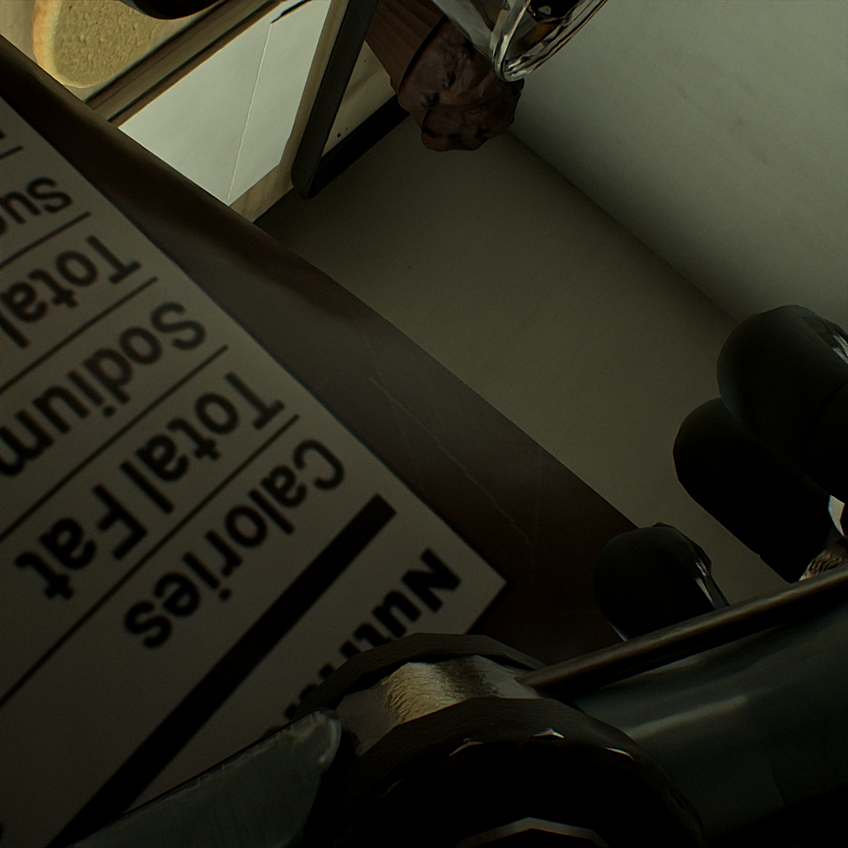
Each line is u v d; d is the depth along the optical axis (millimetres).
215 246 198
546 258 870
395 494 189
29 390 167
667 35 770
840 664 76
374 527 184
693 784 73
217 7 516
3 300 171
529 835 66
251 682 167
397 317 820
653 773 68
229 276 195
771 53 730
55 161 189
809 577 83
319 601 176
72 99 207
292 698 169
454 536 190
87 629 160
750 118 770
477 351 824
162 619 164
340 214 845
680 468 171
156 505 169
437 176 878
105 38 409
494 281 851
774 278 840
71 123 198
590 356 844
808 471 147
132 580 164
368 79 739
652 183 856
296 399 188
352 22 636
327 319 202
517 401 815
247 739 165
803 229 798
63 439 167
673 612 168
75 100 207
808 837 72
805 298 833
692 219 853
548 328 845
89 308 177
